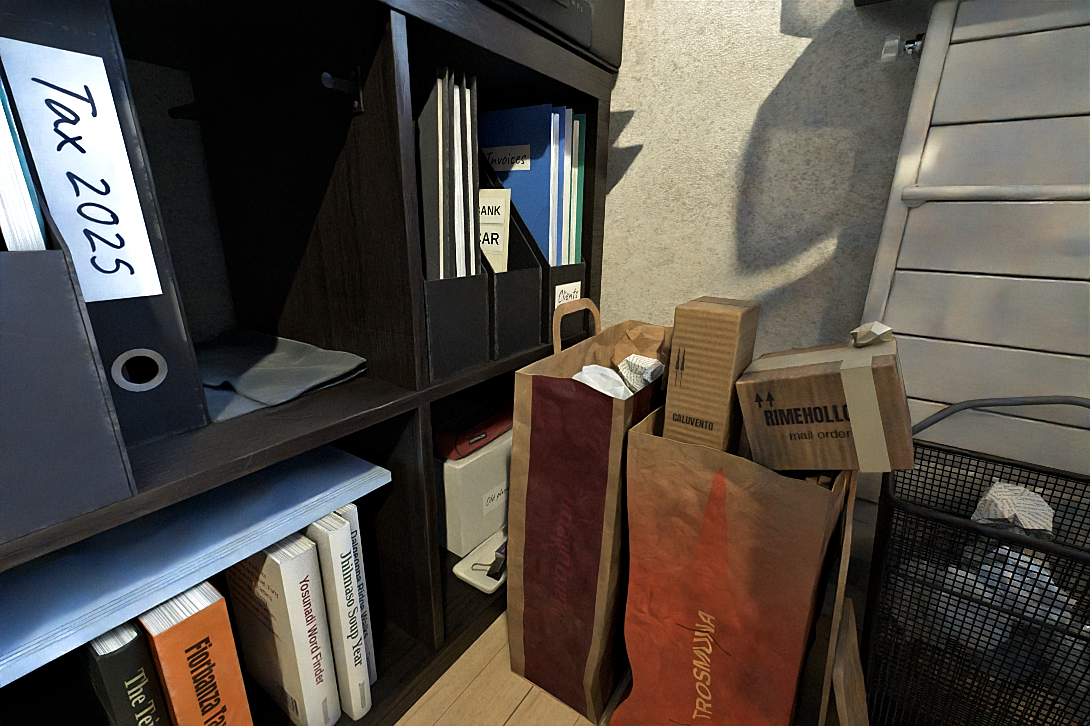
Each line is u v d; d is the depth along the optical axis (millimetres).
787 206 632
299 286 571
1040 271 463
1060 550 361
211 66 561
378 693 551
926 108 477
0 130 243
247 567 485
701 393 417
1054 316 465
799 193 621
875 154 569
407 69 415
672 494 429
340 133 464
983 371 504
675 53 663
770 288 667
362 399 472
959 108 467
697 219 700
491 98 685
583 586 522
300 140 501
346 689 513
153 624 356
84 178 319
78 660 392
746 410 396
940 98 472
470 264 551
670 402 436
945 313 510
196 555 399
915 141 487
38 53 293
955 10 451
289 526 444
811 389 363
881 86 551
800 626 382
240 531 430
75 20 303
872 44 547
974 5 445
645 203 737
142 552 401
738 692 447
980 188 435
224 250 655
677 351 420
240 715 412
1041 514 451
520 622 592
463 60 519
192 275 658
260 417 426
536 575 551
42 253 254
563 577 532
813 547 359
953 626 427
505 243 662
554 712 572
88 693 410
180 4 397
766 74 610
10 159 247
